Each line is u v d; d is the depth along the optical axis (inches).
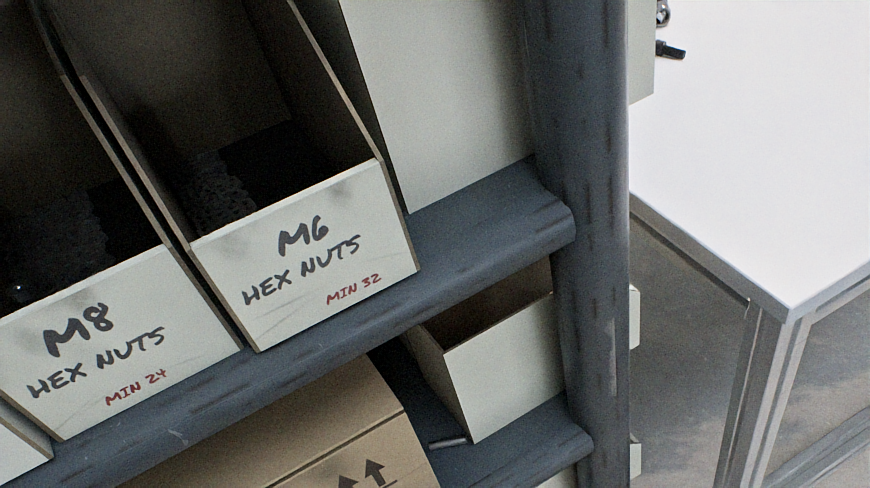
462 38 16.58
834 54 33.54
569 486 35.88
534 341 26.09
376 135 17.67
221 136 21.12
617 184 18.68
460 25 16.34
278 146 20.91
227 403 16.71
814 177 28.29
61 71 13.80
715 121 31.51
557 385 28.98
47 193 19.91
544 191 18.96
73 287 13.74
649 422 57.31
